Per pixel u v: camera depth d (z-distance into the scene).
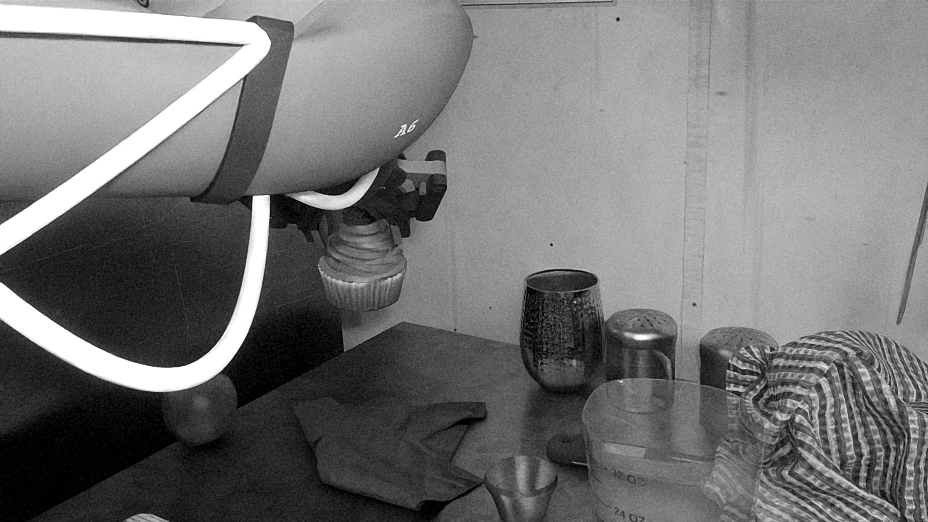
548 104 1.016
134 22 0.267
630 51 0.947
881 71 0.822
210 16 0.345
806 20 0.845
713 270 0.961
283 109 0.323
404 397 0.976
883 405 0.707
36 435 0.875
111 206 0.912
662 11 0.917
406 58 0.350
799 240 0.903
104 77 0.283
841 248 0.882
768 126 0.890
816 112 0.862
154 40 0.289
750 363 0.811
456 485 0.800
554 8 0.981
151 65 0.290
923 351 0.866
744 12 0.874
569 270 0.987
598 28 0.960
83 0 0.274
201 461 0.865
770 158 0.897
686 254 0.970
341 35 0.327
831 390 0.730
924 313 0.856
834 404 0.728
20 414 0.859
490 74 1.047
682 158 0.947
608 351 0.924
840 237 0.880
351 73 0.334
